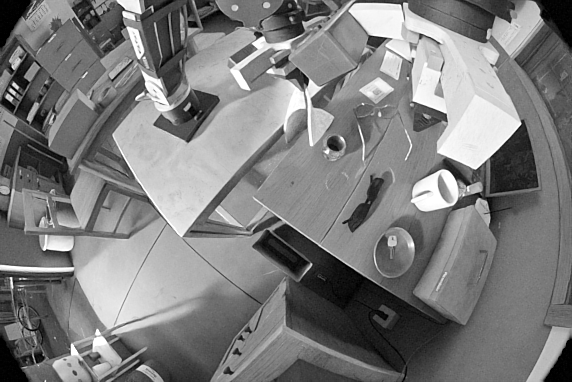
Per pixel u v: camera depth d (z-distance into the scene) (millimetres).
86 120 422
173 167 361
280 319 443
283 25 151
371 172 389
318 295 968
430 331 335
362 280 999
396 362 347
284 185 380
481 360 108
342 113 427
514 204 253
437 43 55
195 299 970
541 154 148
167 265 1018
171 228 1082
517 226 217
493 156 352
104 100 453
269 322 512
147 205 1117
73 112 338
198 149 371
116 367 428
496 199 346
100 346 476
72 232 526
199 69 442
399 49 517
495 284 217
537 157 168
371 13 65
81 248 991
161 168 360
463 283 238
